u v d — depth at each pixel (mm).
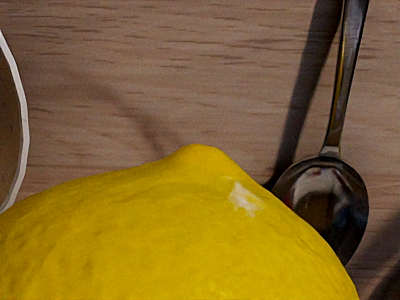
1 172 192
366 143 193
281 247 76
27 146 182
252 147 199
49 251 71
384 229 204
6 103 182
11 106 180
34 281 68
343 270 84
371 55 181
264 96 191
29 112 205
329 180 196
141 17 187
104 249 70
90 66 195
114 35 190
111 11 187
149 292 66
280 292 71
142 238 71
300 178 196
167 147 203
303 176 195
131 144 205
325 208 201
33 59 197
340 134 178
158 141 203
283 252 75
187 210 75
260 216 79
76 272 68
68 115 204
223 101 194
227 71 190
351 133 192
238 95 192
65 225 73
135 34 189
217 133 198
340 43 170
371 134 191
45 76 199
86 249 70
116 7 186
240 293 68
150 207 75
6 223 79
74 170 212
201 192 80
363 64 183
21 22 193
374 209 201
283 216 82
